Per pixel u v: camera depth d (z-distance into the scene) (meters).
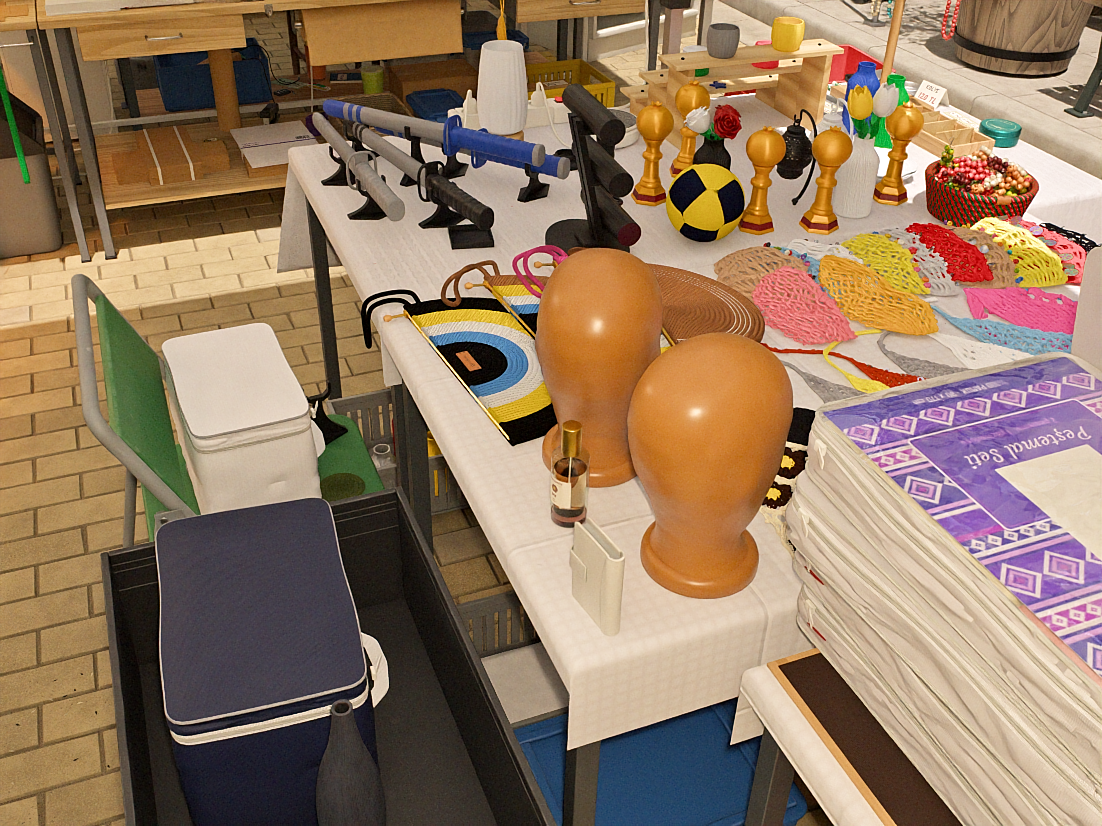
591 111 1.750
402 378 1.746
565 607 1.192
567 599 1.203
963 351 1.647
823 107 2.387
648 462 1.098
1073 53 4.828
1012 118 4.436
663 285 1.723
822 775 1.027
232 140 3.870
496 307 1.708
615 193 1.777
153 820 1.270
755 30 5.826
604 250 1.273
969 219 1.996
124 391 1.548
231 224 3.709
